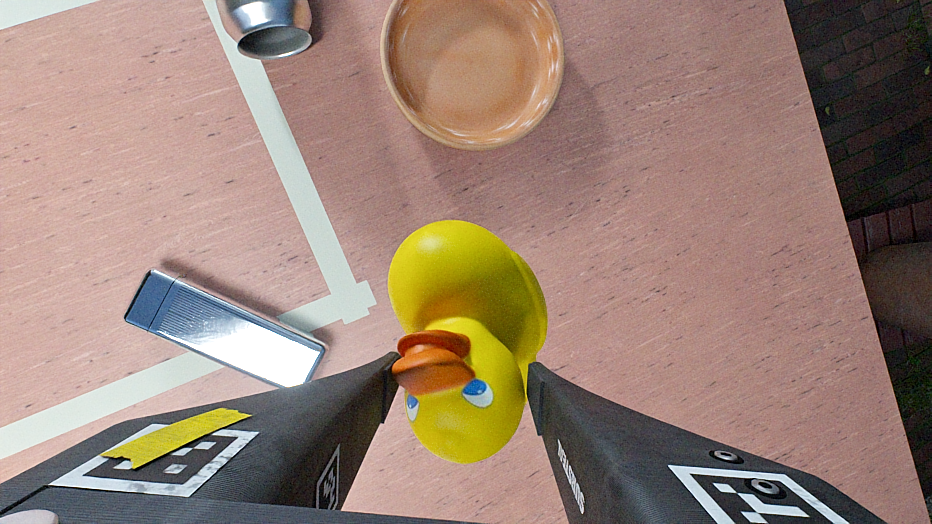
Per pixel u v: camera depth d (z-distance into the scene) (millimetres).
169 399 379
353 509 411
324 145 385
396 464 414
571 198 423
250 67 371
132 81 358
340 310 396
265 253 383
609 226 431
